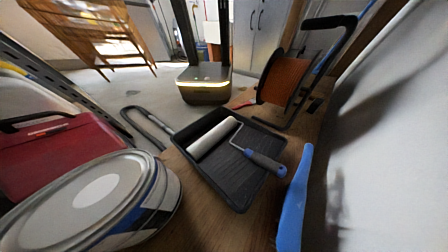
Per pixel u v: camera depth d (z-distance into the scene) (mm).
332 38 1207
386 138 261
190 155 352
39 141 479
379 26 655
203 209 286
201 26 2013
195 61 1083
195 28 2115
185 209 287
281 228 218
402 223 178
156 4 1922
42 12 1039
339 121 499
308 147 323
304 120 516
